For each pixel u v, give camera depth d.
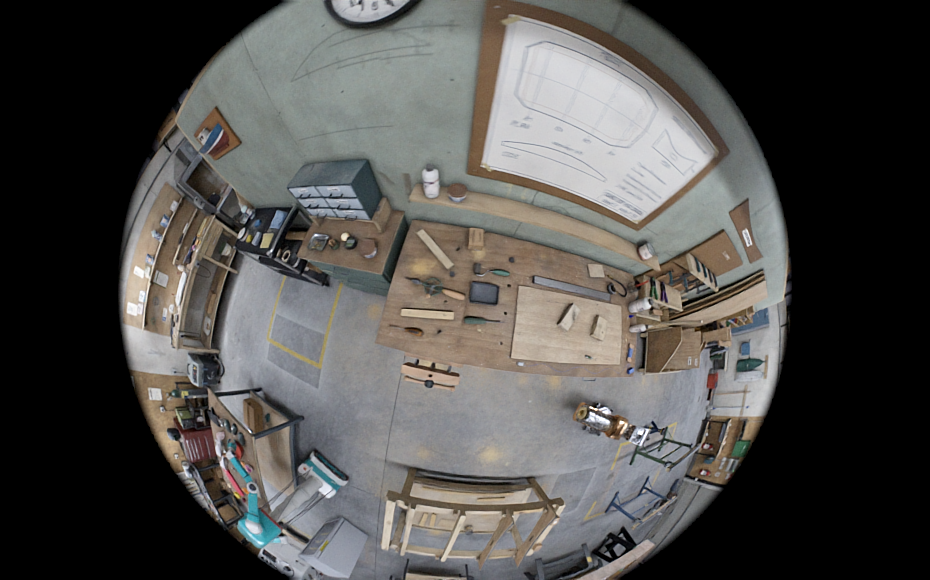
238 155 0.521
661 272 0.919
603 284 1.059
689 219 0.456
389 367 1.615
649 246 0.728
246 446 0.572
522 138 0.513
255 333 1.591
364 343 1.666
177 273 0.734
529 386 1.597
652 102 0.174
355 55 0.243
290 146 0.587
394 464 1.315
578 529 0.844
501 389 1.588
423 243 1.090
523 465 1.337
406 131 0.572
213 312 1.381
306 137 0.555
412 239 1.096
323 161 0.722
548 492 1.192
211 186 1.017
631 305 0.985
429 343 0.932
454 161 0.696
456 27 0.181
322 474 1.049
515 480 1.277
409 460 1.342
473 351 0.928
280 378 1.475
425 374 0.887
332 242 1.004
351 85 0.356
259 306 1.695
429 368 0.968
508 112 0.431
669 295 0.998
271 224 1.054
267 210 1.120
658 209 0.524
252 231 1.058
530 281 1.044
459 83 0.368
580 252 1.103
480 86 0.361
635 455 1.193
